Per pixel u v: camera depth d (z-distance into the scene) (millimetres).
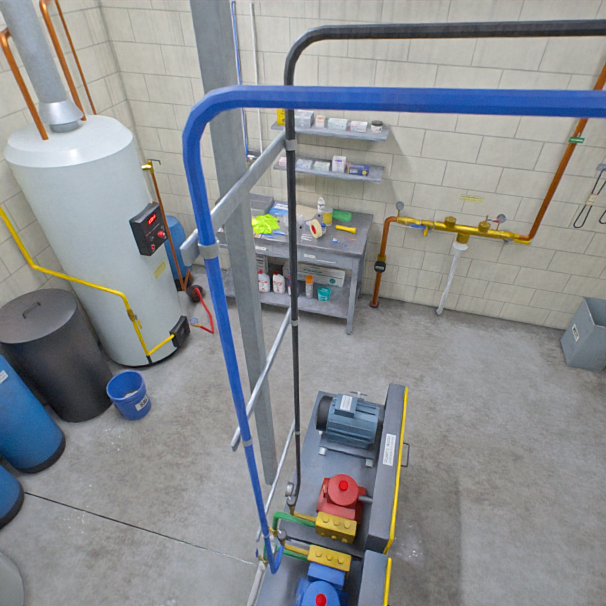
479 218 3176
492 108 334
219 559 2289
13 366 2682
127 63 3066
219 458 2732
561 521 2462
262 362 982
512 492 2587
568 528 2433
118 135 2290
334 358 3391
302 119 2797
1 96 2293
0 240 2437
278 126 2851
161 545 2337
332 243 3051
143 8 2783
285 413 2997
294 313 1111
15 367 2698
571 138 2509
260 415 1131
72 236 2373
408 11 2422
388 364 3351
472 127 2755
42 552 2305
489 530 2419
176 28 2814
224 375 3246
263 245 3152
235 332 3596
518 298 3575
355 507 1943
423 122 2814
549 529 2427
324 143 3094
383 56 2610
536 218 2920
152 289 2861
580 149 2676
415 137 2894
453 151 2891
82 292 2713
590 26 565
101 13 2872
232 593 2172
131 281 2698
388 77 2683
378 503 1746
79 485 2584
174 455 2742
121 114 3242
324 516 1778
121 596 2156
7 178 2411
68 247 2435
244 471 2668
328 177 3273
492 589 2200
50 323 2374
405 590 2191
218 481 2616
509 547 2353
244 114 3101
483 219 3173
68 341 2468
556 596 2182
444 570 2263
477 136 2784
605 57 2333
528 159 2798
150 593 2167
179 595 2162
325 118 2967
